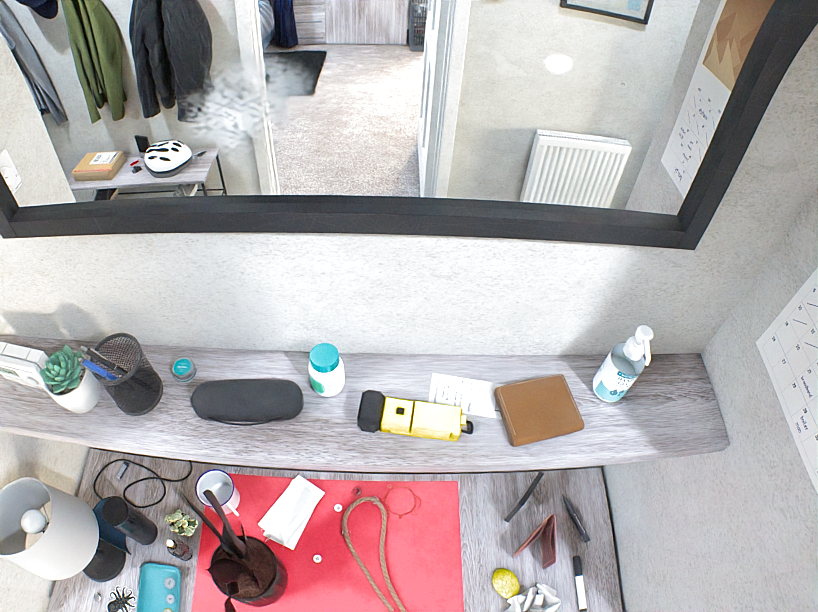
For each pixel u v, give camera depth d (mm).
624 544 985
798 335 526
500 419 694
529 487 968
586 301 670
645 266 615
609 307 680
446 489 1098
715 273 624
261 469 1106
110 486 1033
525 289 650
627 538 976
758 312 624
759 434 599
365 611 911
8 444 786
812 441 486
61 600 843
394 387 721
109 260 597
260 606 893
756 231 558
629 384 669
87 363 568
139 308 676
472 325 709
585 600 914
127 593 875
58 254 584
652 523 880
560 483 1111
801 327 521
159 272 618
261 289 646
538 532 984
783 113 421
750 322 643
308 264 612
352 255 601
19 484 717
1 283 626
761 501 571
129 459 1085
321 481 1097
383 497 1080
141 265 607
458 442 670
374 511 1058
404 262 610
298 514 1022
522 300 667
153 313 685
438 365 748
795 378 527
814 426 485
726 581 614
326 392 694
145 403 674
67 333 727
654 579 828
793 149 455
